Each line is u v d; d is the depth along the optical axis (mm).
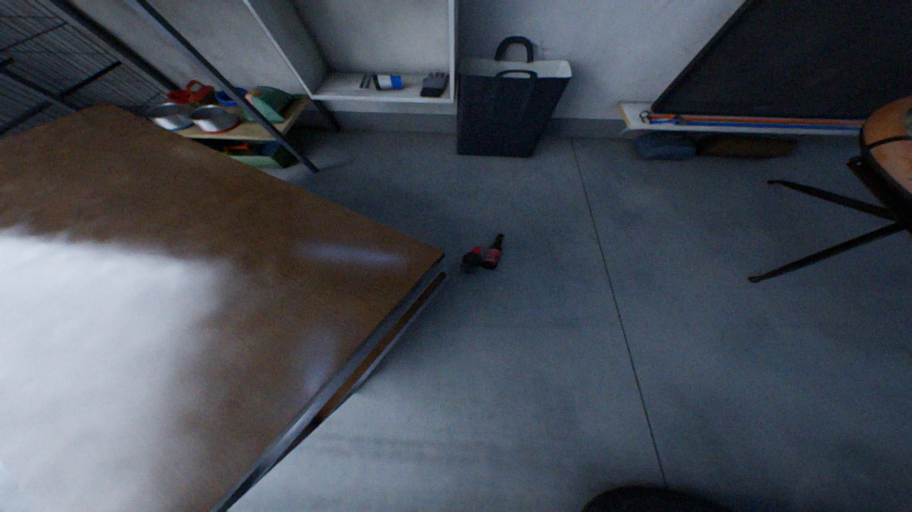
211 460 224
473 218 884
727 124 829
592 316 700
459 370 628
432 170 1015
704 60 712
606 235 845
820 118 859
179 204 384
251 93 794
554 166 1027
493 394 600
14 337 280
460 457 538
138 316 293
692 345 659
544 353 649
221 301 302
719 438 556
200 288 311
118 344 276
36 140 468
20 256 335
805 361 638
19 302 302
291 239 350
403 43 750
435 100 766
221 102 891
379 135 1138
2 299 304
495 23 688
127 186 404
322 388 263
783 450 544
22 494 508
